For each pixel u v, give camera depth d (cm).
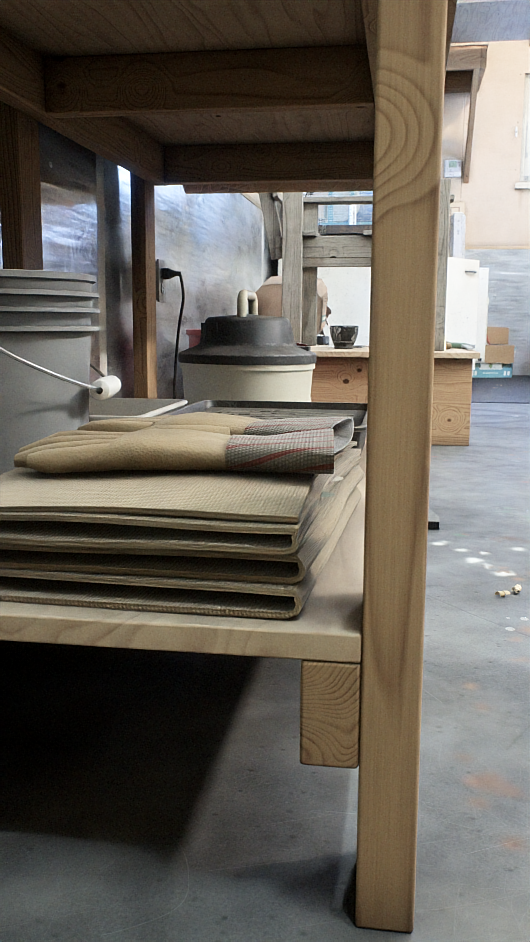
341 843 67.7
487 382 586.8
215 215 333.8
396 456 53.0
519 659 105.0
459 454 268.6
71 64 147.6
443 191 281.9
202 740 84.2
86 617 58.0
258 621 57.4
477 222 663.4
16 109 147.7
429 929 58.3
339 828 69.7
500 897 61.5
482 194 659.8
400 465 53.1
